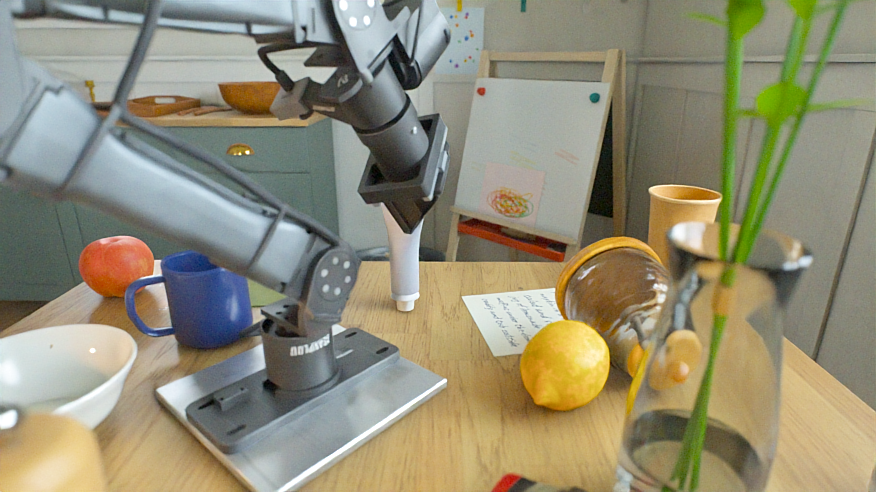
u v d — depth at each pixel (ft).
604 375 1.438
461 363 1.723
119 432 1.385
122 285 2.106
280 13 1.138
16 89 0.773
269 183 6.310
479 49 7.005
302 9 1.174
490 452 1.326
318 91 1.546
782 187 4.133
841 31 3.502
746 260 0.904
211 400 1.420
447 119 7.509
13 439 0.566
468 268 2.520
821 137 3.694
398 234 1.982
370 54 1.325
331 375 1.503
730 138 0.840
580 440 1.368
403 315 2.050
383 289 2.283
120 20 0.927
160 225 1.042
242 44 7.171
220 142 6.143
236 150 6.094
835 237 3.513
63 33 7.121
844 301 3.466
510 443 1.358
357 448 1.338
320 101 1.525
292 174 6.272
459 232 6.616
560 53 5.532
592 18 7.053
